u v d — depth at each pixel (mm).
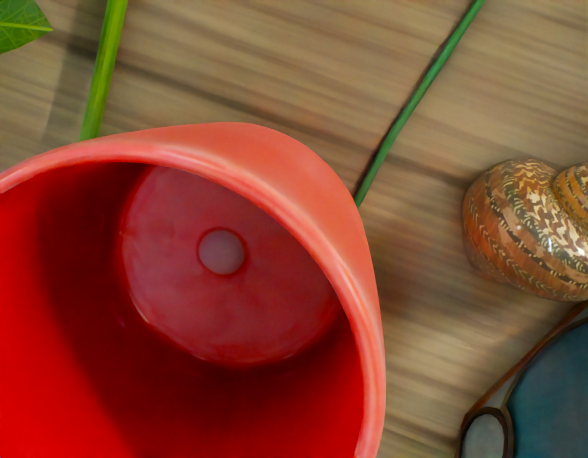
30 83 317
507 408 302
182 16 302
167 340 324
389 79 296
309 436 268
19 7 240
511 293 308
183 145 215
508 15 285
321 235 212
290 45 299
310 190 236
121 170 293
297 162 258
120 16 296
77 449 275
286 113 305
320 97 301
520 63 288
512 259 272
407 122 299
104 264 314
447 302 312
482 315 311
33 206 253
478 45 289
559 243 267
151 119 313
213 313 319
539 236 268
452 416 323
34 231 267
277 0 296
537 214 270
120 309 318
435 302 313
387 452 331
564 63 286
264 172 220
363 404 221
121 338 314
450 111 296
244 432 293
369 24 293
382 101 298
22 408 270
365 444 222
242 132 265
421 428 326
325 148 306
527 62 288
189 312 320
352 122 302
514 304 309
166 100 310
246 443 287
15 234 258
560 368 292
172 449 288
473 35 288
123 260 319
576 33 283
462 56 290
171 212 312
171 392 310
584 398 280
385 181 305
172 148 213
